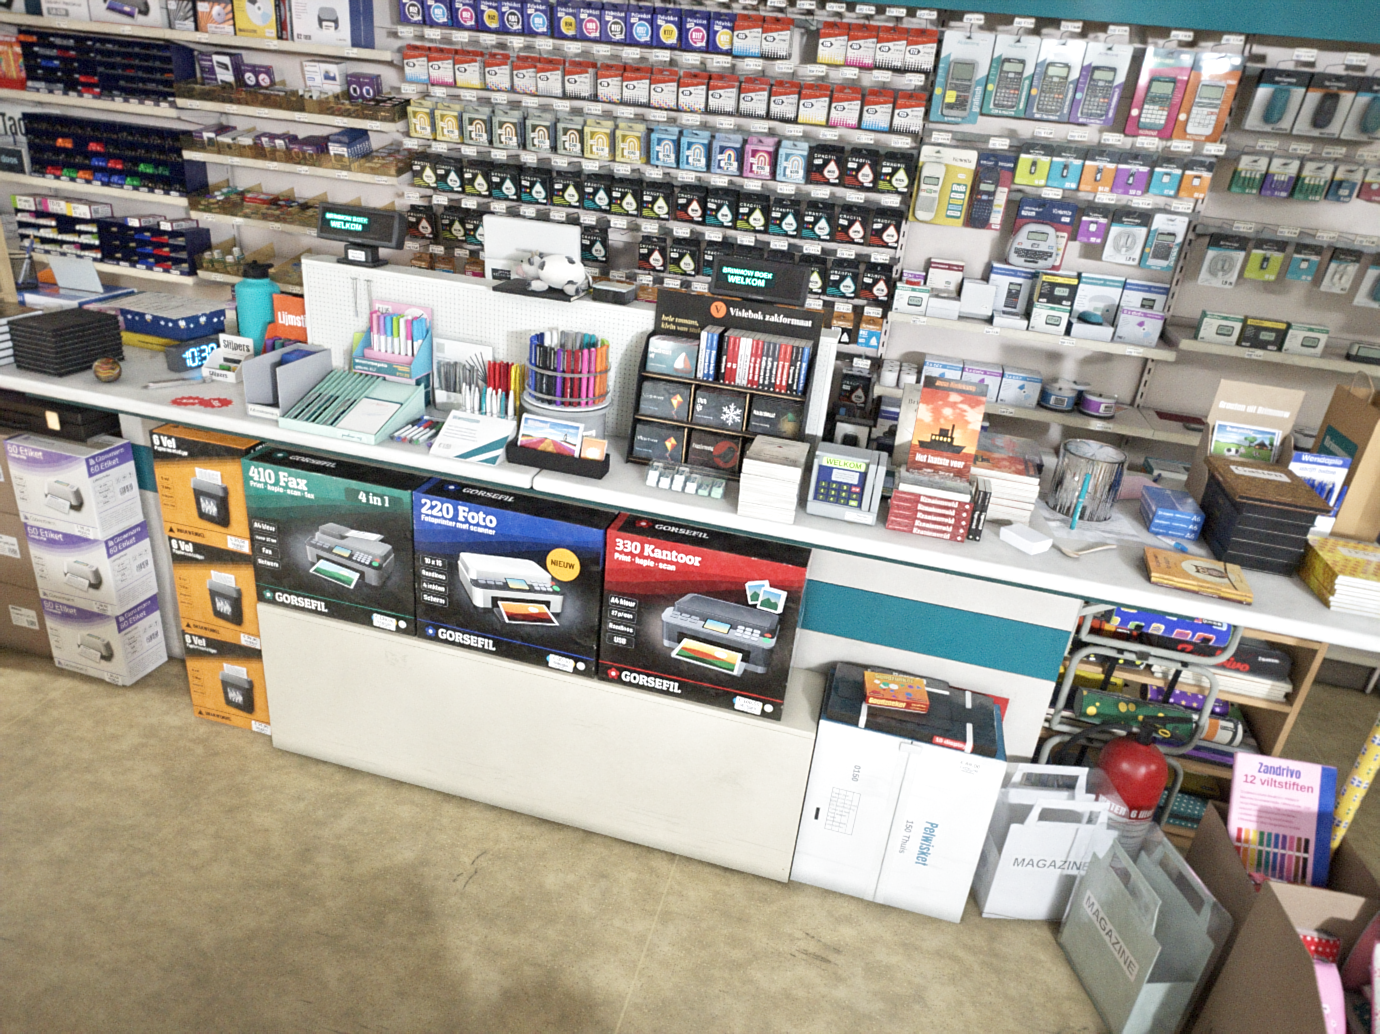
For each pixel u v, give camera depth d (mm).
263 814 2427
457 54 3628
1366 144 3156
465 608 2310
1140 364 3605
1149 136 3304
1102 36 3224
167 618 2956
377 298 2406
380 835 2399
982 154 3299
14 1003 1889
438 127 3712
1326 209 3257
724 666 2184
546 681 2320
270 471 2296
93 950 2017
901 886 2314
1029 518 2139
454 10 3534
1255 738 2557
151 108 3911
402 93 3917
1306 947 1690
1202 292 3454
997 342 3706
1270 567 1978
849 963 2174
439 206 4022
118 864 2234
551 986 2043
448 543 2247
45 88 4029
